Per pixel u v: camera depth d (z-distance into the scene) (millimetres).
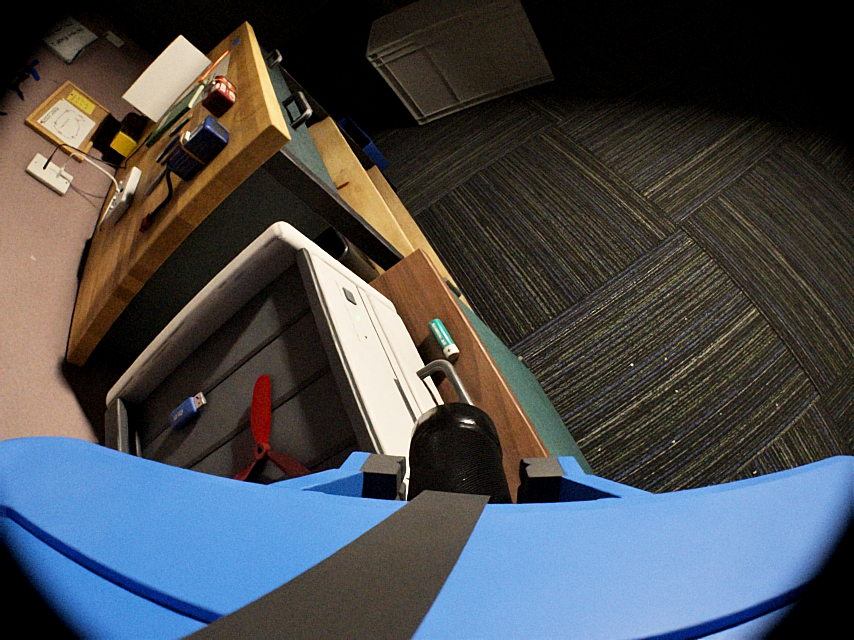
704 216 960
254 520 55
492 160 1398
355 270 724
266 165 421
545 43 1564
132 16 2337
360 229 544
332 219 514
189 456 342
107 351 508
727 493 55
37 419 373
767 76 967
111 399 408
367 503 65
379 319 416
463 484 109
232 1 2728
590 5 1563
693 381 835
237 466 307
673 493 61
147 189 498
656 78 1207
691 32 1208
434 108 1589
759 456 683
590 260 1085
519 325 1112
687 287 923
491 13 1168
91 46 846
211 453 328
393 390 330
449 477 113
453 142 1531
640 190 1087
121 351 524
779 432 675
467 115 1565
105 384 525
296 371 315
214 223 451
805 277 751
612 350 965
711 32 1158
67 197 620
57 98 662
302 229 512
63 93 692
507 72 1413
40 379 409
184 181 432
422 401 364
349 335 325
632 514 55
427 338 476
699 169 1012
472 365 437
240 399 335
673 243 982
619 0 1490
